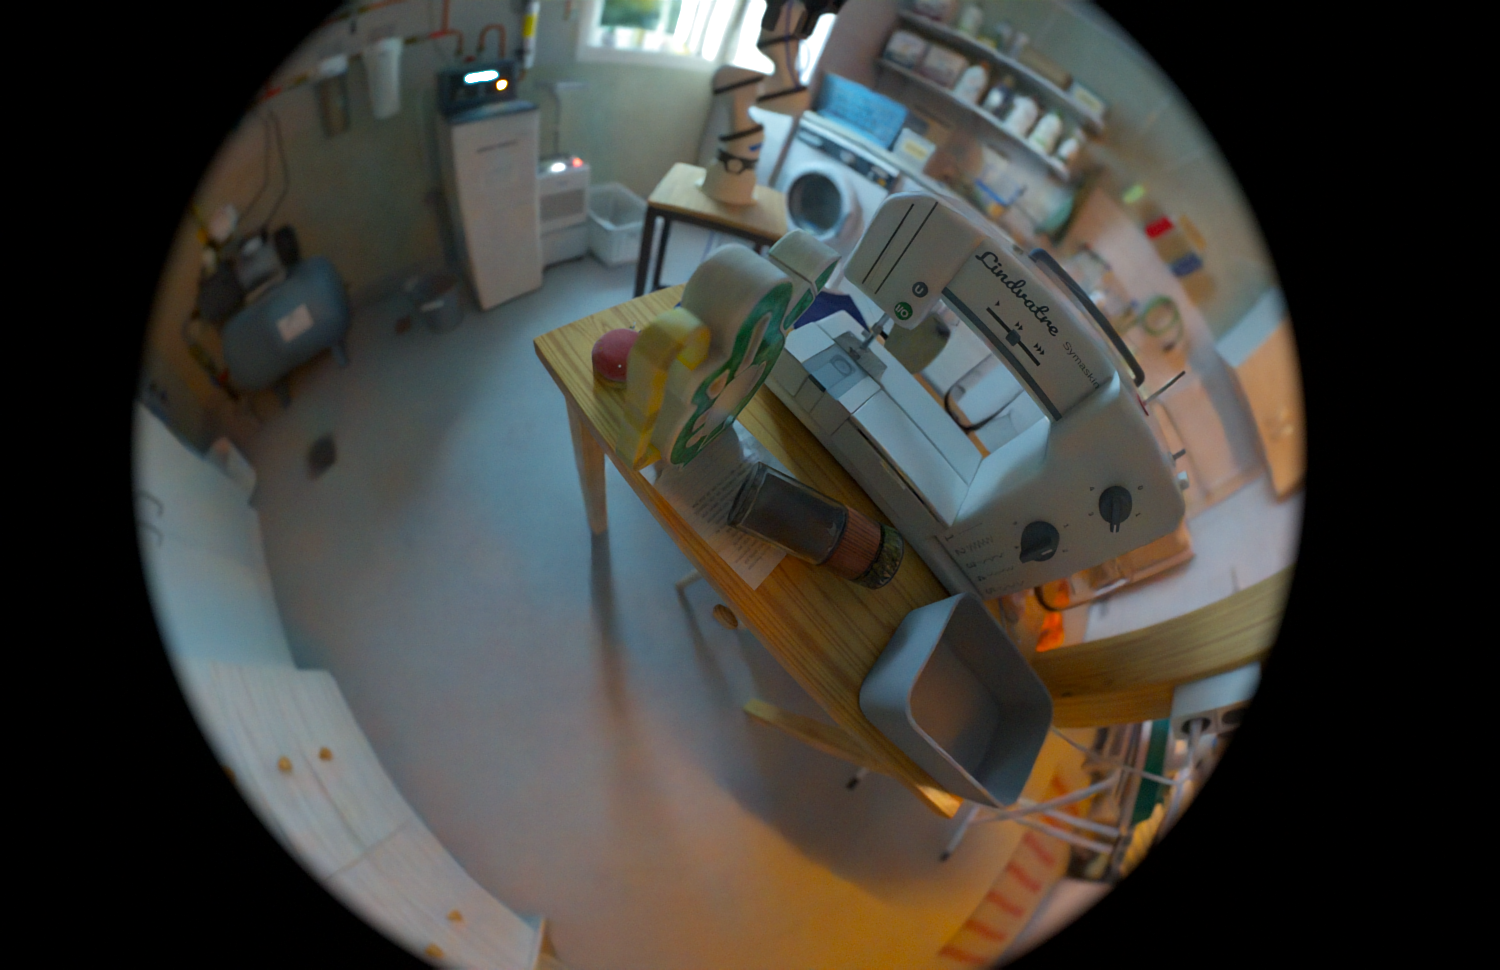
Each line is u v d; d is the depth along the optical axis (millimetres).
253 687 224
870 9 785
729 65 566
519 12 571
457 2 384
